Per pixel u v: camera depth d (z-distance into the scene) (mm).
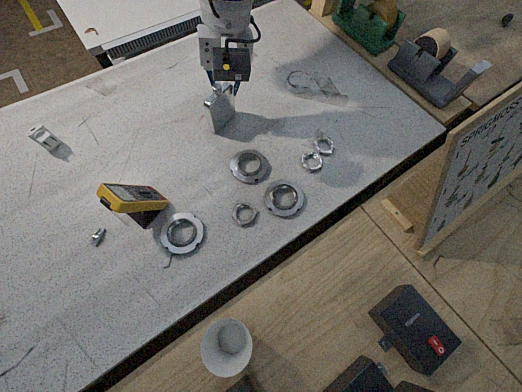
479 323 548
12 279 521
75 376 459
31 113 689
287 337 527
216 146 662
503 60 821
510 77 791
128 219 578
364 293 565
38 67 1837
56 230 563
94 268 533
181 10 996
